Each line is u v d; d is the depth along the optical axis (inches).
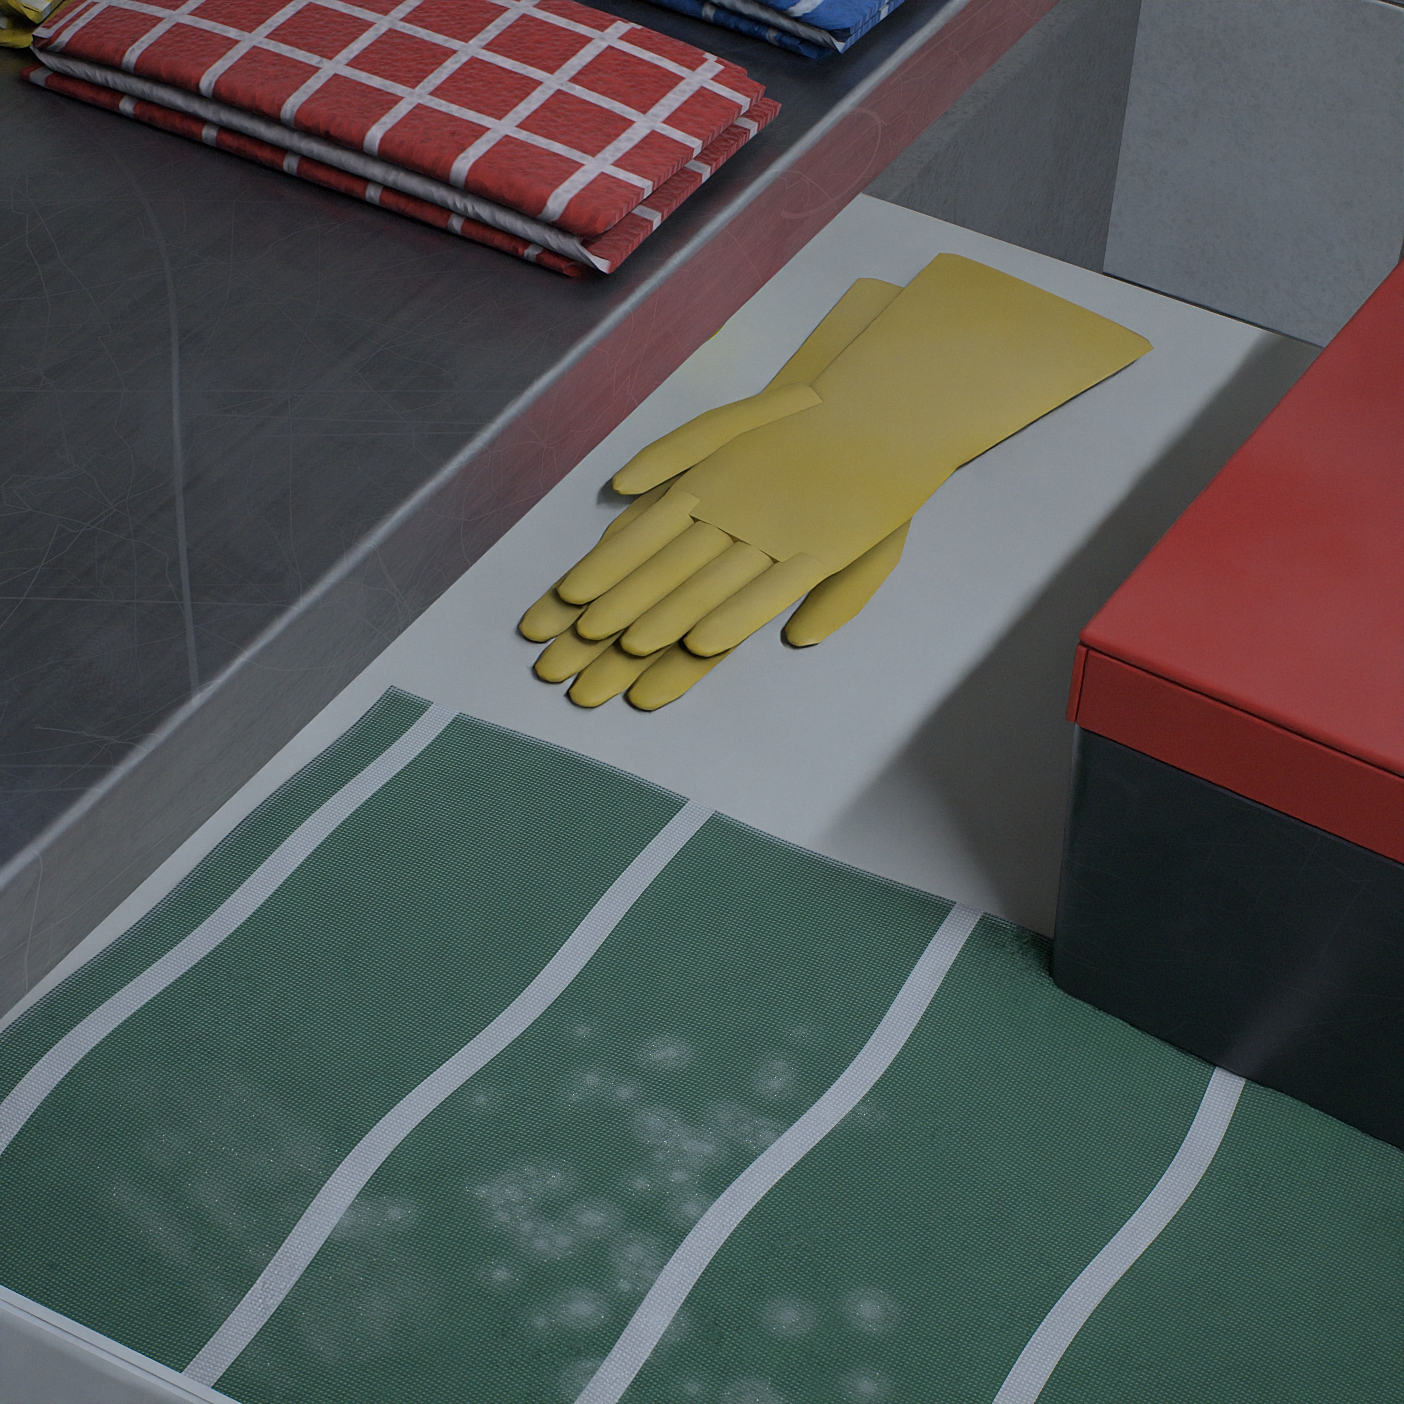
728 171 29.10
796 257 57.20
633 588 48.98
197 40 28.98
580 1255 40.12
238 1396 38.33
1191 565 40.61
